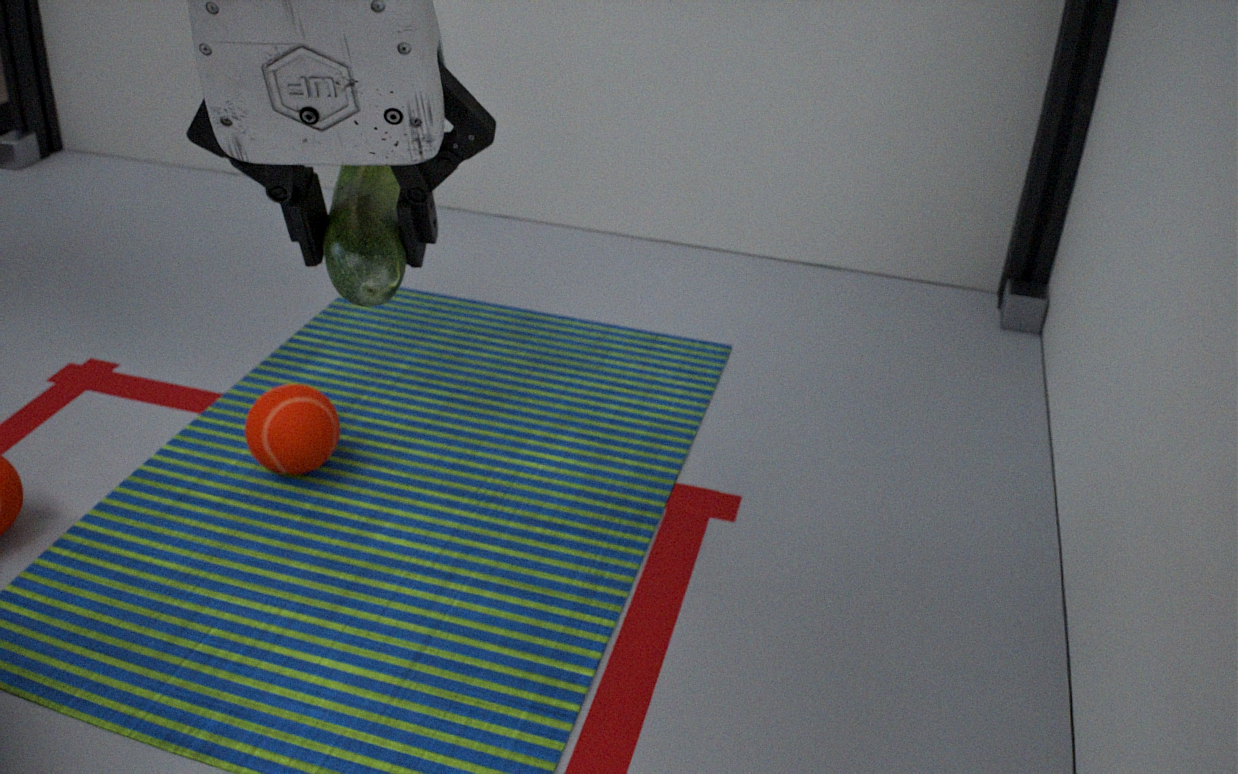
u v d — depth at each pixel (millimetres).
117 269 1050
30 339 928
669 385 900
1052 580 709
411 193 508
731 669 631
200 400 855
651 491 773
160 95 1253
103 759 555
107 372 885
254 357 916
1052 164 973
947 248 1072
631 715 599
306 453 744
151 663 614
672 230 1149
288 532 719
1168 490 510
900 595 692
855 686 624
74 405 842
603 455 809
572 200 1166
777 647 648
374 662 623
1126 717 501
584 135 1125
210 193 1224
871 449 833
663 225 1149
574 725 591
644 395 884
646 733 589
